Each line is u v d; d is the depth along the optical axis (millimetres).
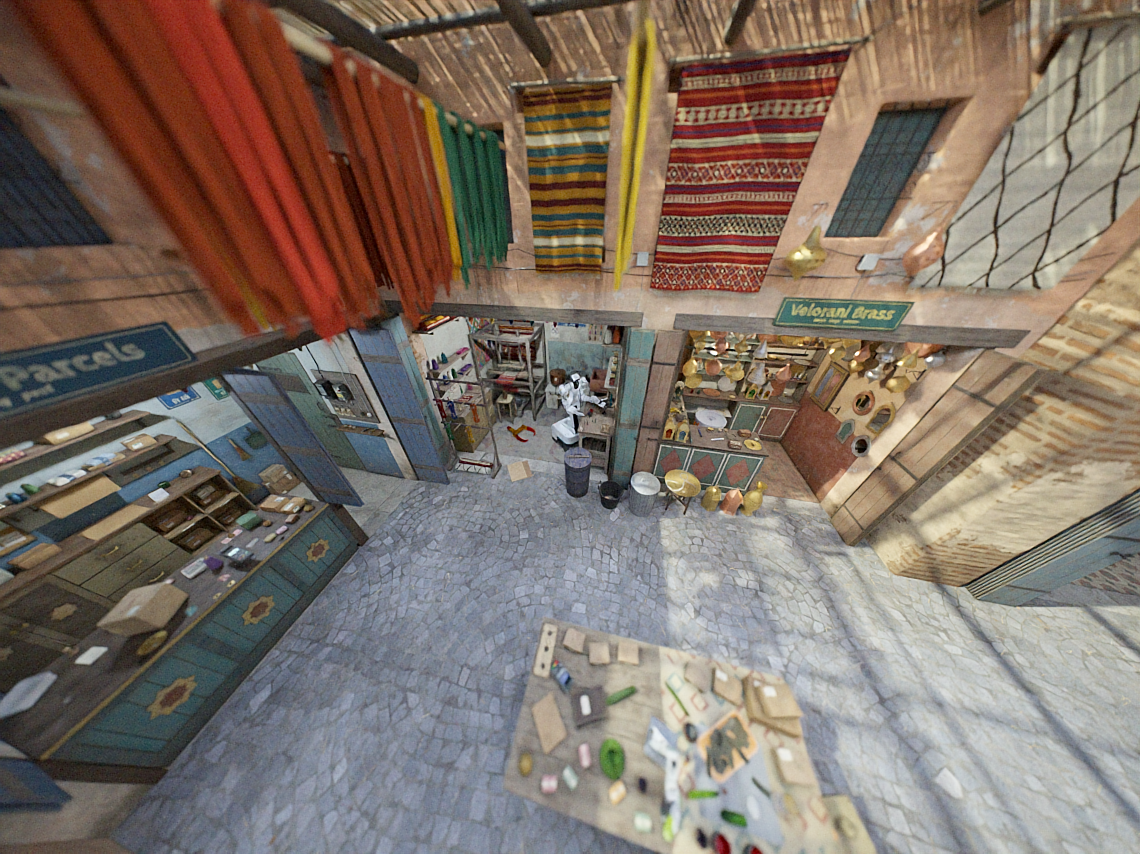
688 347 3260
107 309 1586
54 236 1495
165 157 655
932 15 1550
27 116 1353
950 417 2491
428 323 3611
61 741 1565
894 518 3181
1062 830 1800
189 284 1870
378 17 1833
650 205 2288
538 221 2456
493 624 2756
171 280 1796
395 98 1229
